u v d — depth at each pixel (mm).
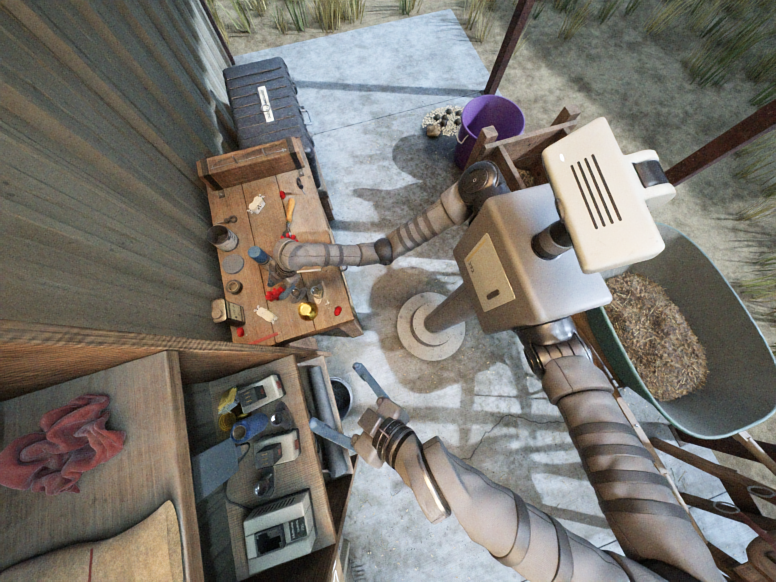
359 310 1786
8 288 389
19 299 398
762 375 1013
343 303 924
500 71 2092
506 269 512
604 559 260
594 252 310
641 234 282
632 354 1121
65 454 263
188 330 740
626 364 1033
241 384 707
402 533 1448
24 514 257
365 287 1830
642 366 1097
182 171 971
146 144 816
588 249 314
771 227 1973
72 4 693
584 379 422
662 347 1086
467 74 2379
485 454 1555
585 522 1466
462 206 621
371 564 1411
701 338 1154
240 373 715
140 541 235
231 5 2619
